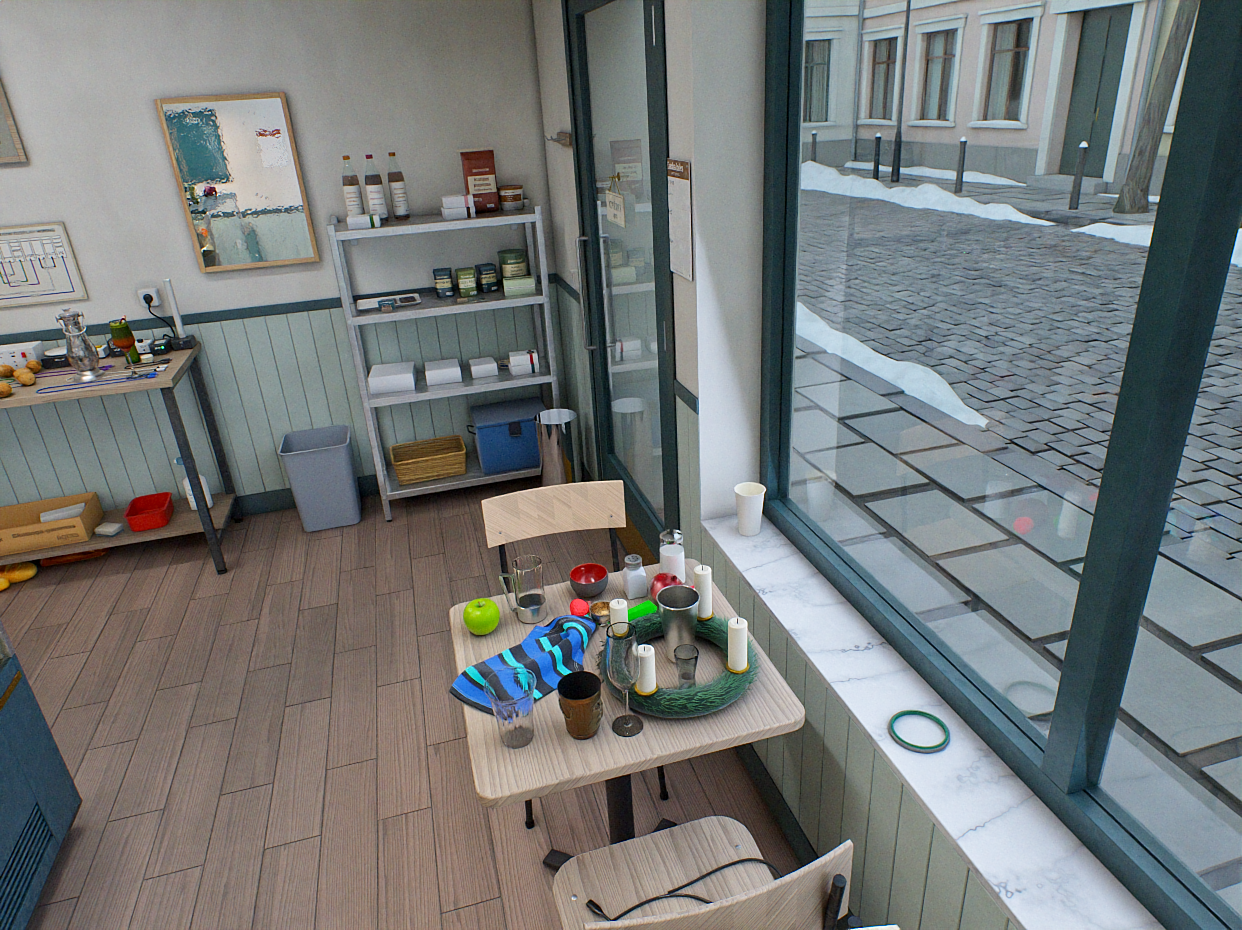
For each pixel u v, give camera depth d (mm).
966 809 1420
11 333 3491
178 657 3026
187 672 2940
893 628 1817
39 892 2020
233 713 2723
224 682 2876
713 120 1984
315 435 3958
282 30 3339
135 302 3575
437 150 3672
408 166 3665
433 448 4139
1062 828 1374
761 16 1922
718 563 2327
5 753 1976
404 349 3971
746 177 2062
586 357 3641
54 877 2165
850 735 1683
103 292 3526
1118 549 1172
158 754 2566
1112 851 1281
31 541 3505
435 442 4137
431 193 3735
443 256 3856
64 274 3449
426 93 3572
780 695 1565
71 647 3123
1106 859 1297
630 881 1533
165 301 3606
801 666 1871
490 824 2244
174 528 3637
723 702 1515
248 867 2160
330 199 3629
